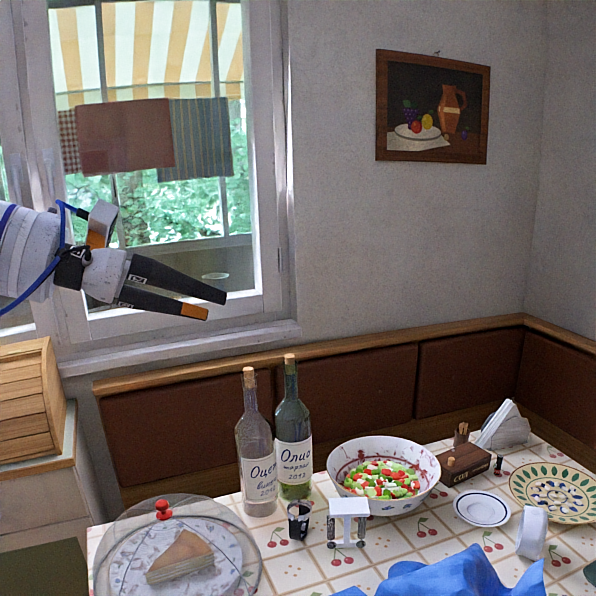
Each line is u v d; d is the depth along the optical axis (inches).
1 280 17.44
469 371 65.45
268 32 41.47
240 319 55.21
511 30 48.36
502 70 50.51
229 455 57.02
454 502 37.84
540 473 40.79
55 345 47.86
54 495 40.30
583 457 61.06
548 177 57.78
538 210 60.99
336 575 32.34
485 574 29.06
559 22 47.58
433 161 52.51
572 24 46.10
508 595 28.82
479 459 41.10
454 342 62.18
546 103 54.12
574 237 56.63
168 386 50.99
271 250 52.13
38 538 41.47
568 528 35.08
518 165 57.33
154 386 51.39
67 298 46.32
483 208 58.34
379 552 34.14
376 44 44.60
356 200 52.01
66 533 42.36
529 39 49.62
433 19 45.04
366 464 40.82
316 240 52.47
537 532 30.72
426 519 37.08
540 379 64.05
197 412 53.02
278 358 53.45
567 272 59.14
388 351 58.99
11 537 40.37
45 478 39.31
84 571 44.76
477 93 50.50
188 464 55.48
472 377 66.17
